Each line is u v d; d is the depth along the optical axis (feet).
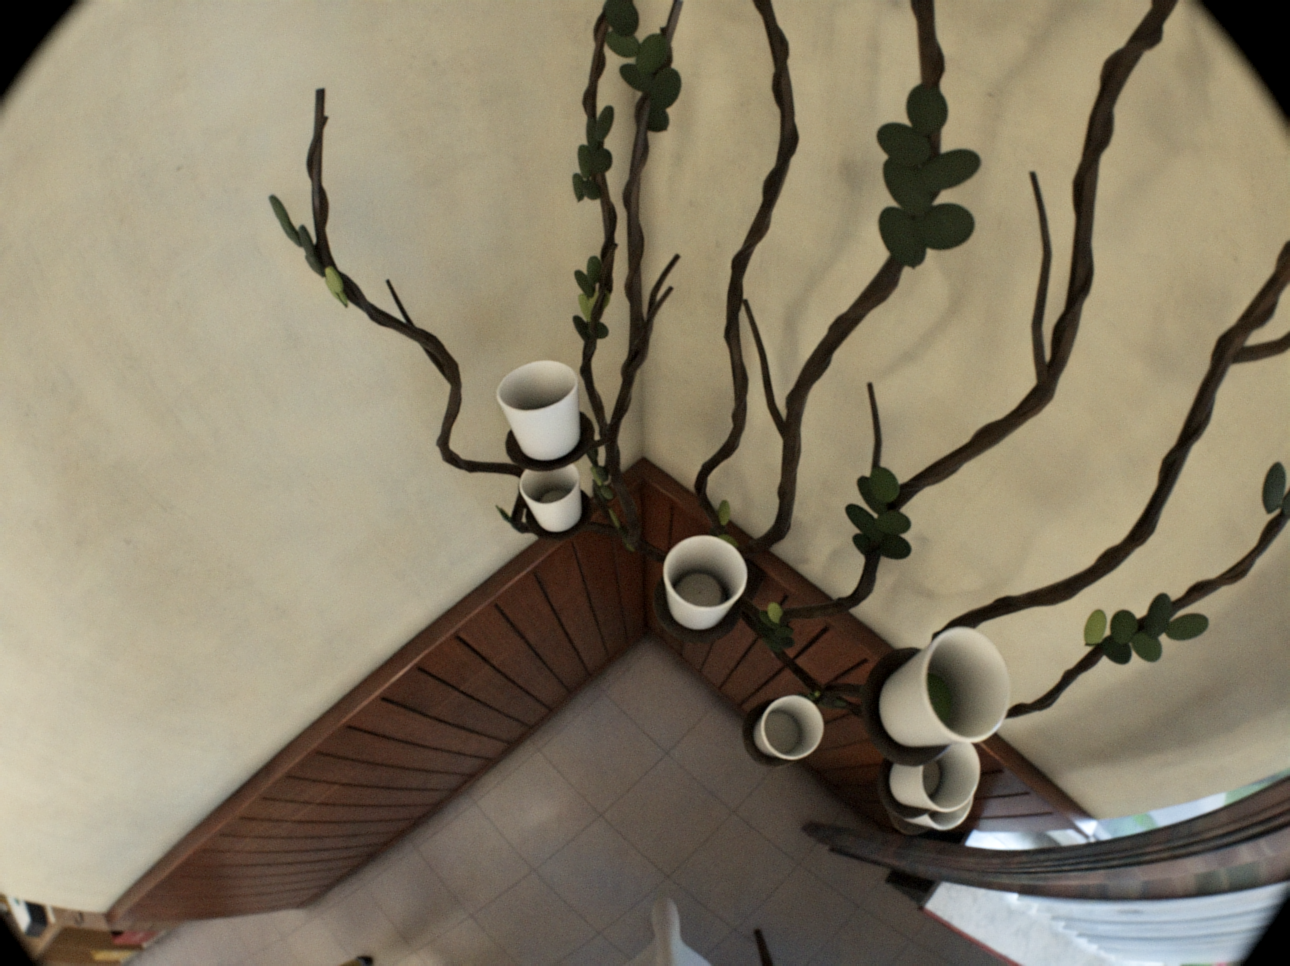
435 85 0.723
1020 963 1.221
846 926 3.081
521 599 2.682
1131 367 0.576
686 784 4.352
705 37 0.809
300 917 2.804
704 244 1.459
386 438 1.392
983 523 1.251
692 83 0.976
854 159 0.858
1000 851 1.226
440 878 3.564
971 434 1.124
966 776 0.801
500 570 2.388
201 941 1.806
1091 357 0.670
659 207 1.473
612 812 4.175
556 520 1.491
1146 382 0.552
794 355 1.508
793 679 3.114
